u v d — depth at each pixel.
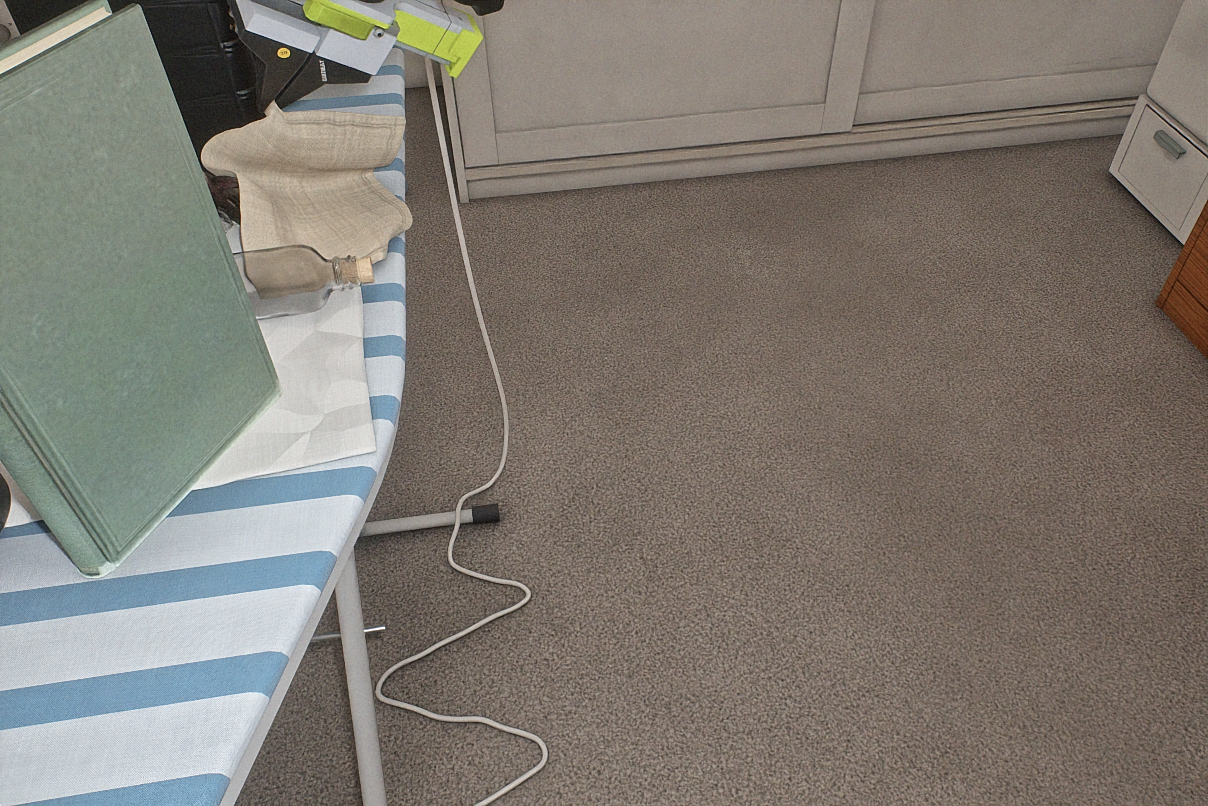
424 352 1.834
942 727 1.280
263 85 0.550
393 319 0.561
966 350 1.815
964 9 2.109
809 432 1.669
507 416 1.542
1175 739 1.267
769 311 1.907
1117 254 2.022
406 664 1.358
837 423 1.683
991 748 1.259
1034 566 1.462
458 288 1.976
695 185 2.242
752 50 2.068
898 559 1.474
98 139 0.364
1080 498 1.556
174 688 0.394
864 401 1.721
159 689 0.394
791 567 1.466
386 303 0.572
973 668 1.342
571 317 1.903
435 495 1.579
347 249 0.601
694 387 1.754
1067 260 2.010
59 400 0.381
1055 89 2.277
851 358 1.804
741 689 1.323
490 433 1.678
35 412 0.373
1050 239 2.065
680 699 1.313
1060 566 1.462
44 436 0.380
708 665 1.350
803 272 1.997
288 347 0.542
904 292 1.943
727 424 1.685
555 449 1.649
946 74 2.212
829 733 1.276
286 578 0.432
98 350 0.392
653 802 1.214
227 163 0.602
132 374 0.412
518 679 1.338
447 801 1.219
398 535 1.521
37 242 0.352
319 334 0.549
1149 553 1.477
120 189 0.379
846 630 1.387
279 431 0.494
